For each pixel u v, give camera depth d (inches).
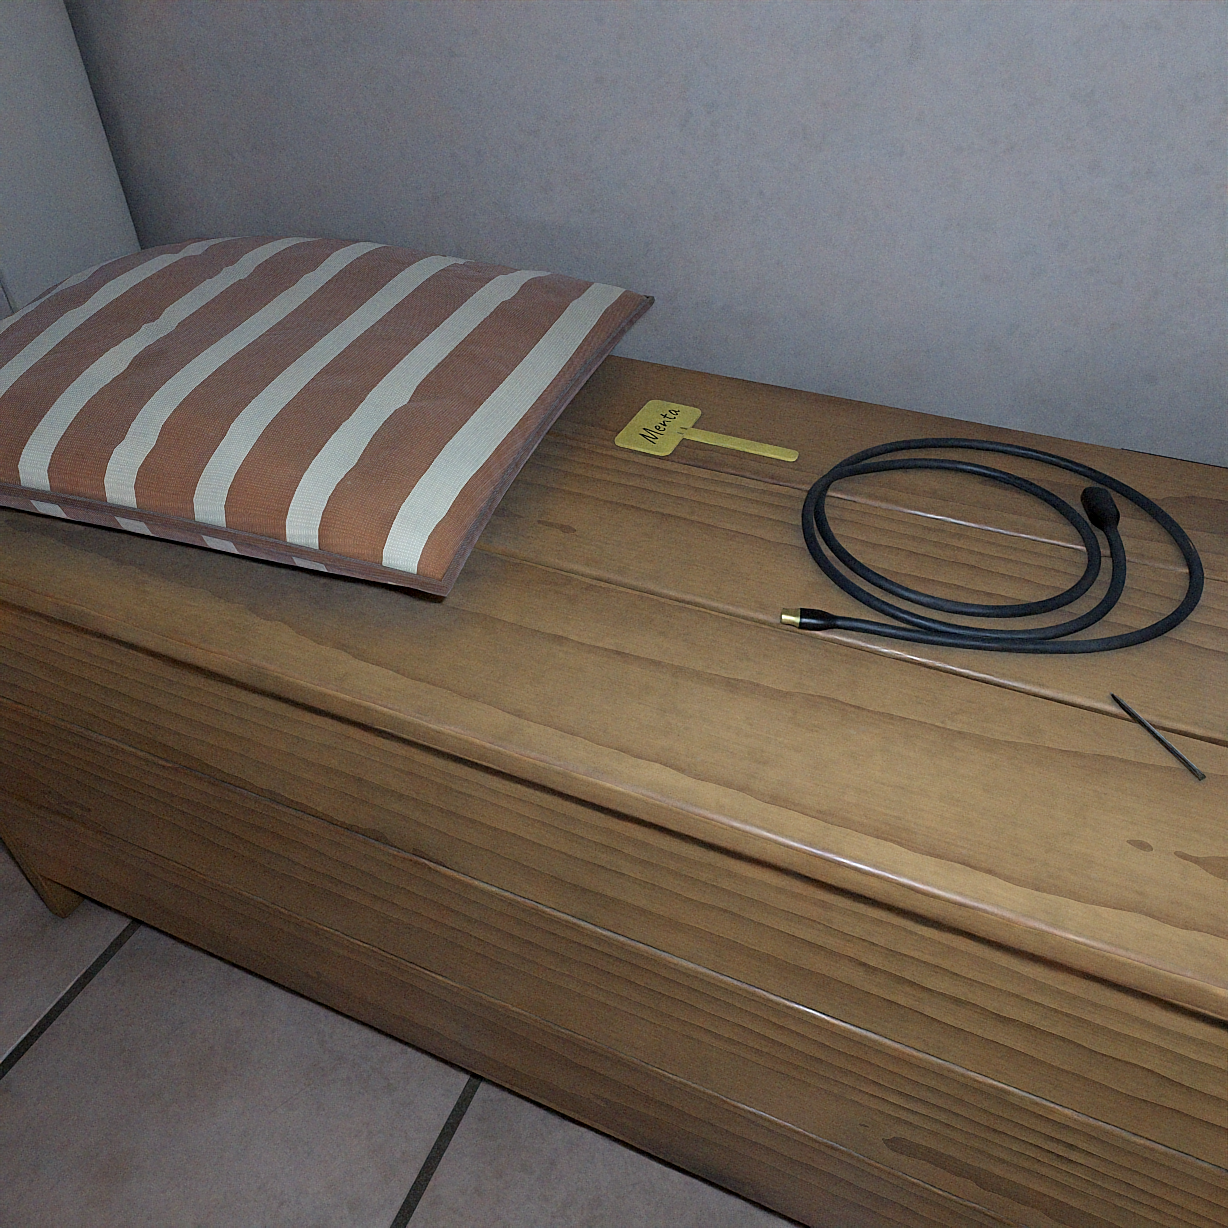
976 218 23.00
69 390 17.94
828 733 14.87
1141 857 13.08
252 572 18.05
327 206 30.21
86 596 17.46
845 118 22.84
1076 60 20.42
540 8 24.12
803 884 14.86
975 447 21.68
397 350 19.00
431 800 17.84
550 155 26.30
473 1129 26.96
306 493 16.00
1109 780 14.15
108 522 17.50
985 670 16.03
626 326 23.37
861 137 22.95
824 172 23.75
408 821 18.67
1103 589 17.75
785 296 26.02
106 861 26.95
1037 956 13.68
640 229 26.53
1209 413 23.52
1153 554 18.63
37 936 31.61
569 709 15.25
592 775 14.26
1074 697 15.59
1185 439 24.11
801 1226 25.11
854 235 24.35
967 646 16.30
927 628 16.67
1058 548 18.77
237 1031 29.13
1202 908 12.46
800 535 19.09
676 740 14.74
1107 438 24.86
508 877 18.41
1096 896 12.60
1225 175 20.57
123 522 17.33
